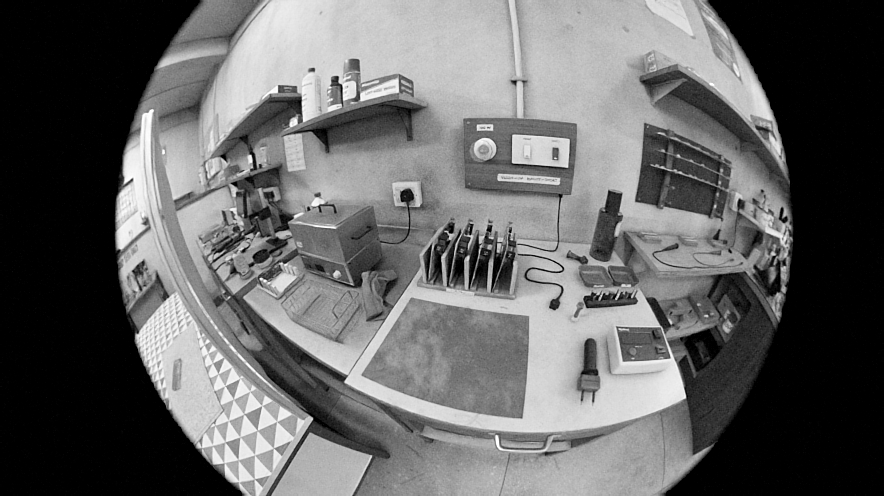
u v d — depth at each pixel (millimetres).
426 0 425
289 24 503
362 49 554
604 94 442
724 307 371
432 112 617
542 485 315
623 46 333
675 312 527
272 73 661
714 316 372
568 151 510
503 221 713
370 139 709
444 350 331
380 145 710
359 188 813
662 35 221
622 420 143
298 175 887
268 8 415
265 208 715
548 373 268
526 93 519
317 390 762
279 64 630
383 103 470
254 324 520
